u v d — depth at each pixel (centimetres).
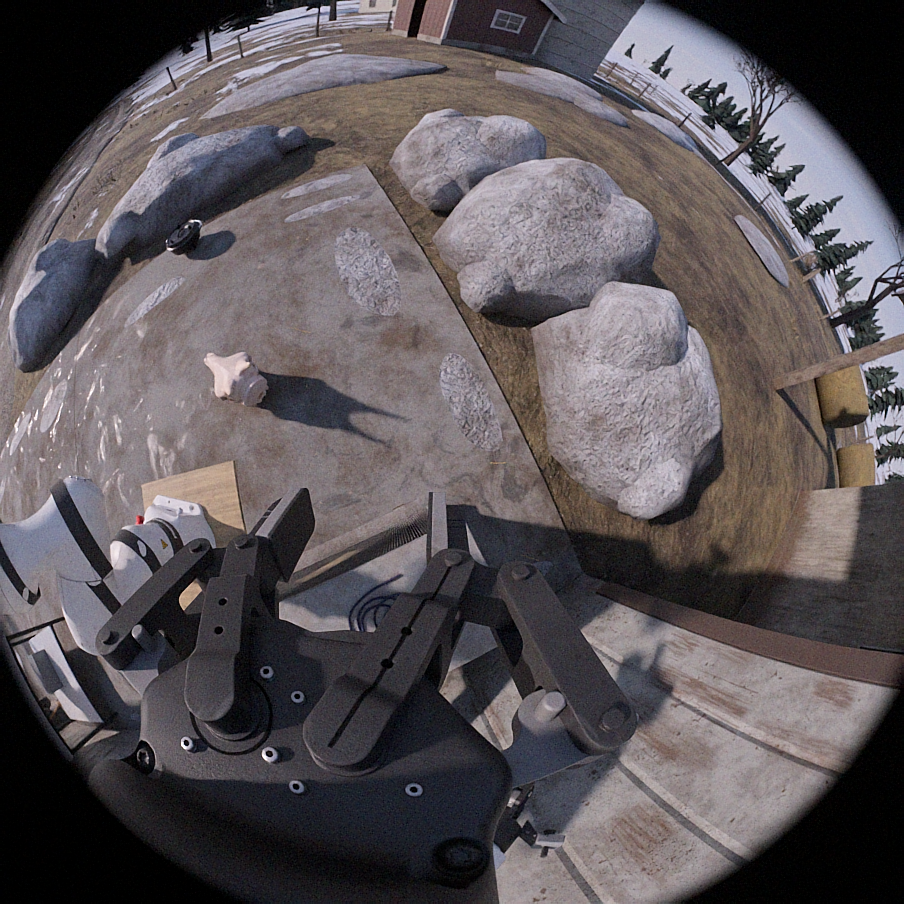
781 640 37.5
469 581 8.1
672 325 101.9
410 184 146.8
